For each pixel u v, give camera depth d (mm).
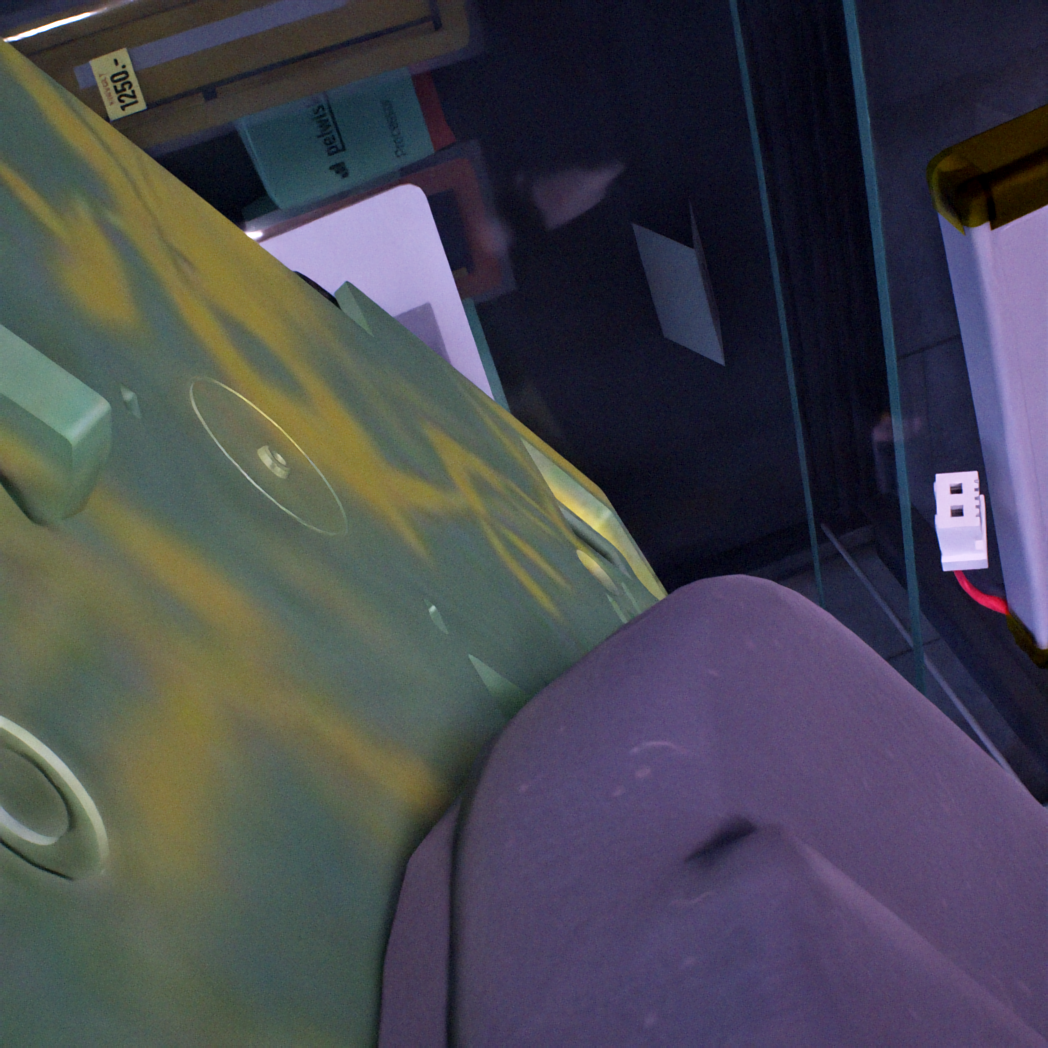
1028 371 138
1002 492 149
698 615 50
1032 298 134
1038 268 133
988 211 128
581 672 50
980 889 51
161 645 58
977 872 52
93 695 52
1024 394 139
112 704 52
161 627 59
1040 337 136
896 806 50
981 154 130
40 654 51
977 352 140
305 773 60
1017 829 58
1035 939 52
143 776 51
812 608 57
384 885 58
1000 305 134
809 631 54
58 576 56
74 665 52
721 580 54
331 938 52
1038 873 56
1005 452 144
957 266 136
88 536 60
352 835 59
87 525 60
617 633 51
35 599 53
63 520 59
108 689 53
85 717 51
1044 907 54
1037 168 128
